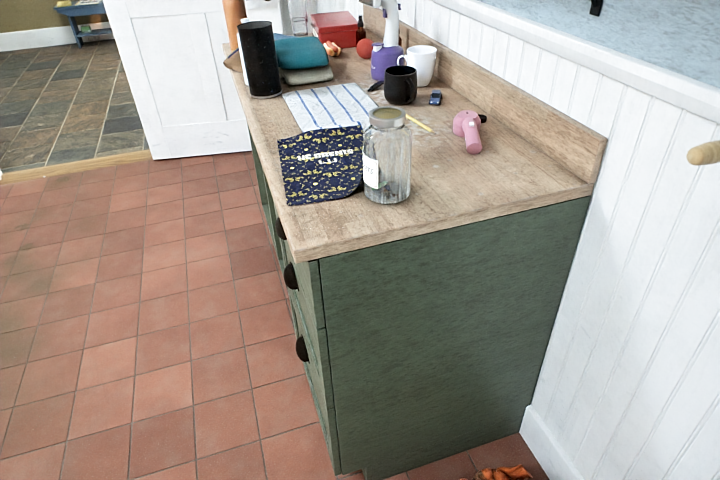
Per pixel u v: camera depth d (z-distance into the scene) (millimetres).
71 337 1942
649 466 1027
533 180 1018
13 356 1874
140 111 2964
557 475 1365
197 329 1949
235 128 3108
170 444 1551
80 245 2446
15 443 1575
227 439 1557
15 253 2413
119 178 3000
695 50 743
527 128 1154
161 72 2858
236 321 1976
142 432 1589
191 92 2949
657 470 1007
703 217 788
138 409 1660
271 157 1154
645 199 892
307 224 923
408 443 1359
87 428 1609
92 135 3551
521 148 1138
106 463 1507
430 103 1367
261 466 1480
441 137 1203
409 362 1149
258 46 1378
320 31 1813
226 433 1574
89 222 2613
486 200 964
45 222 2631
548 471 1409
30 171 3112
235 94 2991
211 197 2772
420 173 1062
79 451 1544
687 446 918
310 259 881
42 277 2254
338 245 883
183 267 2271
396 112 908
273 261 2280
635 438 1051
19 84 4573
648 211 894
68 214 2687
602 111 948
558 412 1322
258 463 1488
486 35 1276
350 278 938
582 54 941
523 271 1090
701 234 798
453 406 1323
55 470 1496
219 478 1455
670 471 973
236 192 2805
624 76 860
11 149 3413
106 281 2212
